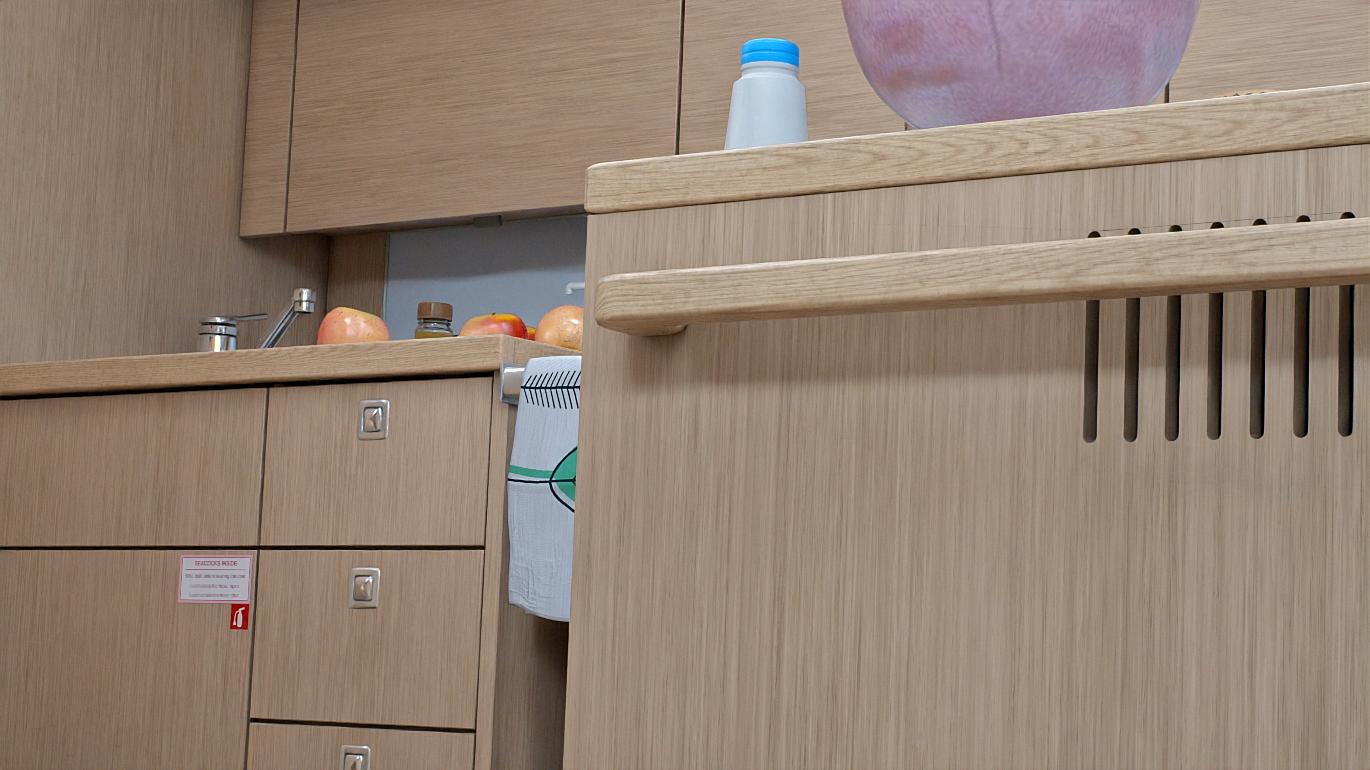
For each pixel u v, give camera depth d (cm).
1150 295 141.5
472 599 251.7
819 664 155.6
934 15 167.2
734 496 160.5
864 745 153.1
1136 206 147.3
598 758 164.0
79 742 280.1
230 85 338.3
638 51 304.5
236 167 338.7
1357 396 138.6
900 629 152.7
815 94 289.6
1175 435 145.8
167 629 274.7
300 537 265.4
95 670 280.1
